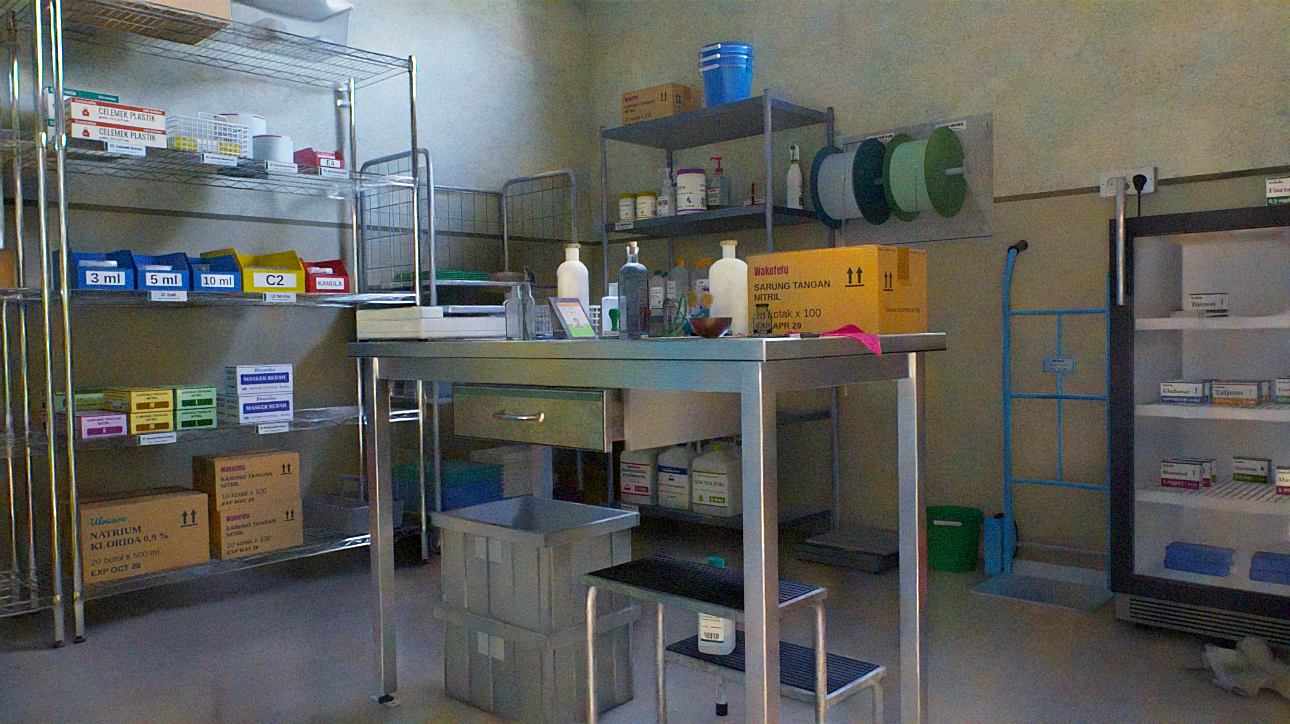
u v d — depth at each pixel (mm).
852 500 3897
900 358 1795
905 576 1854
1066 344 3298
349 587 3279
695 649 1979
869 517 3839
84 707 2253
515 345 1806
